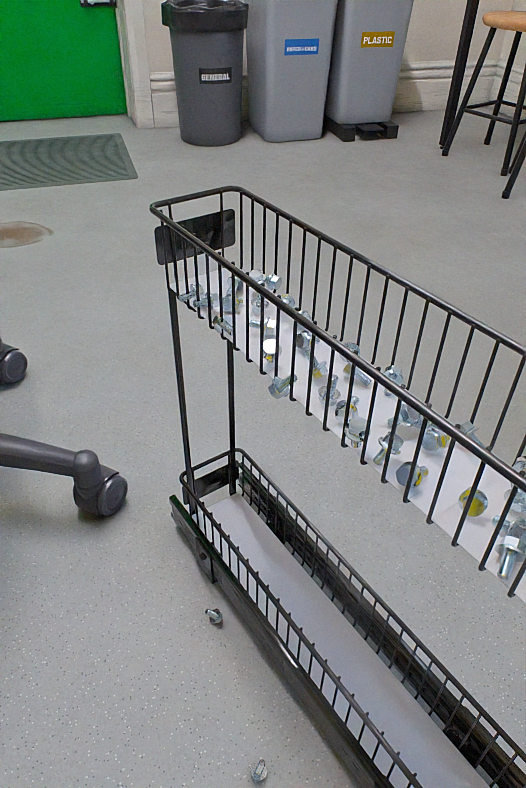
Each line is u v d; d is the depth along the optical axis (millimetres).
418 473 369
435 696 604
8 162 2003
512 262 1493
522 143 1945
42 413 1009
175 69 2078
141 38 2172
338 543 811
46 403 1030
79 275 1396
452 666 679
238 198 1795
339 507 861
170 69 2279
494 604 742
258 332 516
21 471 904
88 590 747
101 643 693
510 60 2051
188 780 584
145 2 2119
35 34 2247
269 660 681
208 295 500
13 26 2211
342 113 2260
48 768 590
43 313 1261
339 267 1452
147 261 1458
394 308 1304
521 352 361
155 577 764
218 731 620
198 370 1113
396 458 398
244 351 493
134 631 706
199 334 1209
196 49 1978
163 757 600
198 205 1746
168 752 604
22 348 1158
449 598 748
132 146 2180
